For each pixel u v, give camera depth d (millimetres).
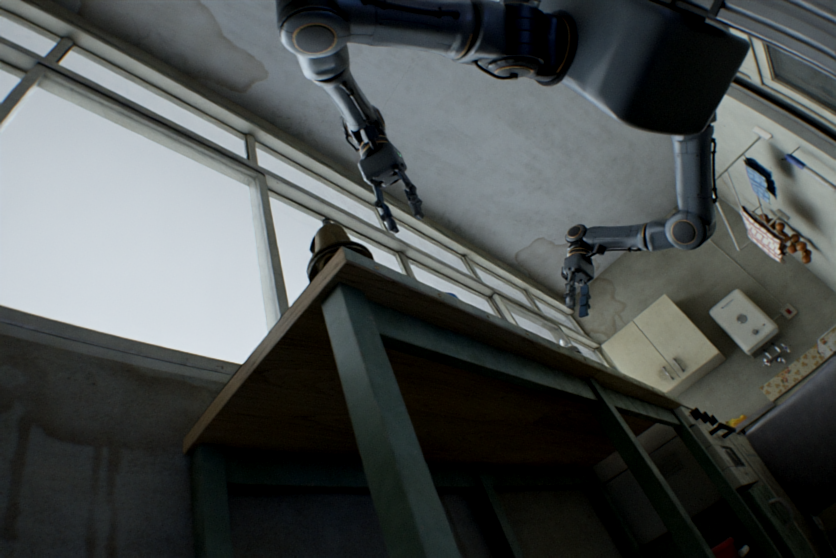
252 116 1962
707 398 2998
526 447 1176
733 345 2984
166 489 625
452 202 2770
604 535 1412
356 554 767
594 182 3074
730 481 1307
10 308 649
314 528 750
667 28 574
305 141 2181
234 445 699
